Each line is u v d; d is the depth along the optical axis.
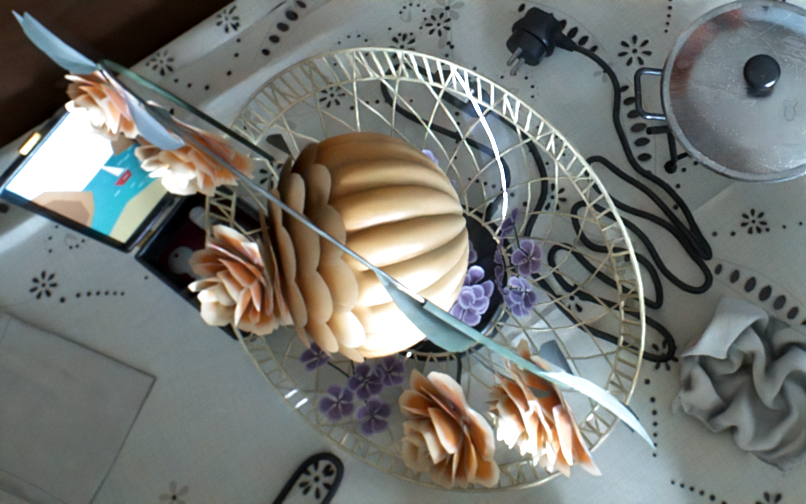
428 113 0.810
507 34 0.827
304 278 0.521
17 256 0.806
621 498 0.690
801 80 0.647
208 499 0.722
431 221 0.541
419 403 0.628
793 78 0.648
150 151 0.648
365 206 0.520
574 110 0.797
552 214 0.692
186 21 0.935
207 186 0.664
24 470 0.742
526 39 0.781
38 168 0.690
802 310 0.722
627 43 0.815
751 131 0.640
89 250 0.801
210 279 0.643
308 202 0.527
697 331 0.725
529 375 0.555
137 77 0.547
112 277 0.791
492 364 0.702
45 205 0.704
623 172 0.768
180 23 0.932
